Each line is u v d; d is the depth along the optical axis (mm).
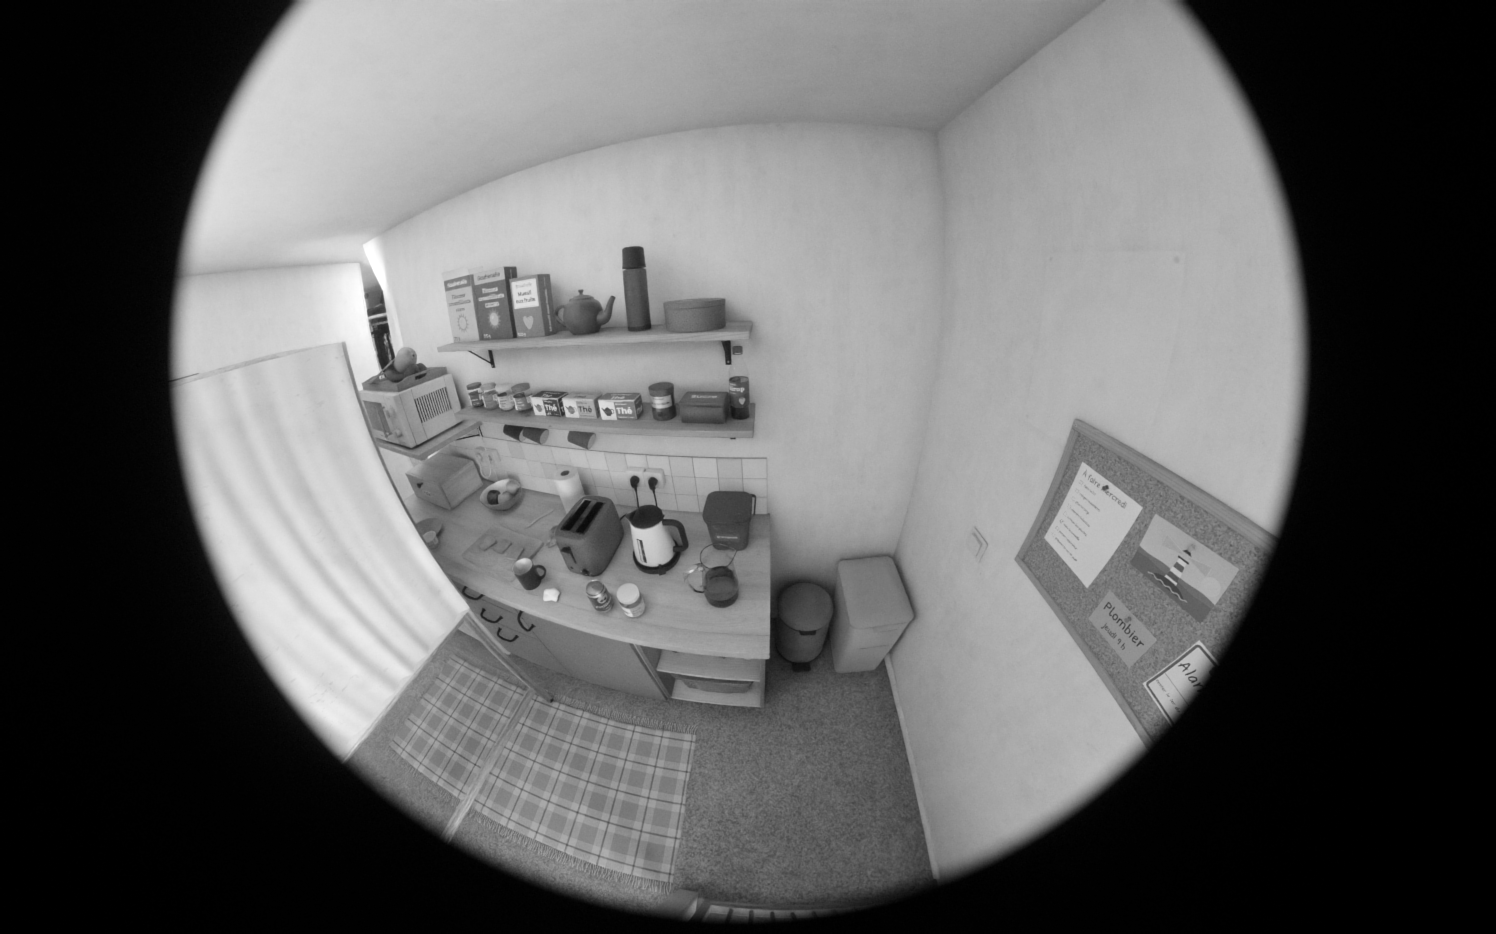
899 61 478
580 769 548
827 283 957
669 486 1201
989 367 694
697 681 846
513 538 959
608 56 456
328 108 230
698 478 1176
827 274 950
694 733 782
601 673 846
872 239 907
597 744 674
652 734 760
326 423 356
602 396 978
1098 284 343
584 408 965
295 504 245
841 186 873
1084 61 227
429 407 969
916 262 910
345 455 393
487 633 918
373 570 386
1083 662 224
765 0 345
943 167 800
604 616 714
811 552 1254
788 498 1178
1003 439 622
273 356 501
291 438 269
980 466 708
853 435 1084
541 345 861
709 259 970
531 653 900
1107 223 301
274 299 732
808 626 1016
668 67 529
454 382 1206
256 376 203
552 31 344
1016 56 349
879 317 969
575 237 982
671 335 816
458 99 431
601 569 874
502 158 789
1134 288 270
